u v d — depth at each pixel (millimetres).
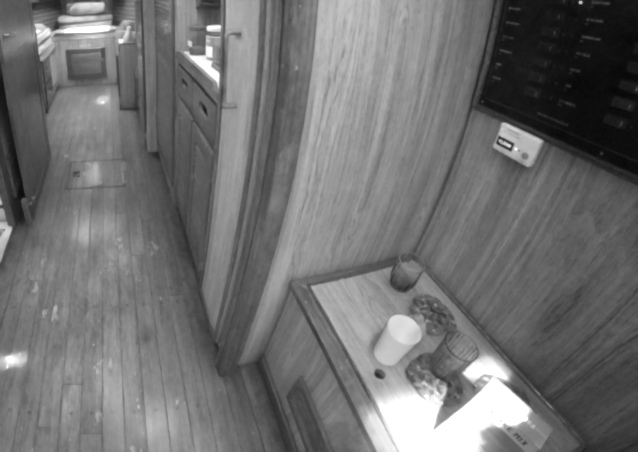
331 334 651
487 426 299
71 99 3850
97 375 1032
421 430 398
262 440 758
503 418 279
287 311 848
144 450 780
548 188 421
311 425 617
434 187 722
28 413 899
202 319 1221
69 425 864
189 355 1079
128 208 1950
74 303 1343
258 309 875
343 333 645
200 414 869
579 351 315
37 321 1258
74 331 1212
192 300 1315
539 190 441
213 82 997
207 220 1160
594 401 269
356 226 759
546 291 401
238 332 865
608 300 287
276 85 601
